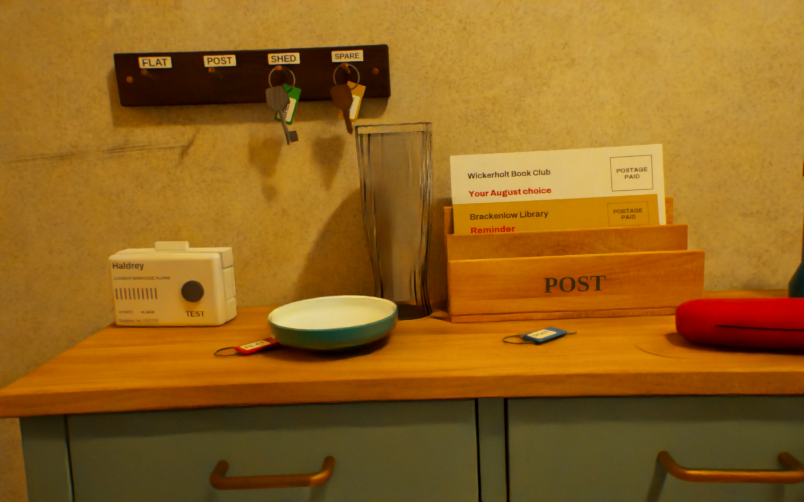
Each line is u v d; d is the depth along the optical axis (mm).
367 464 597
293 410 590
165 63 786
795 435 577
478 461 617
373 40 788
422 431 590
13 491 902
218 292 738
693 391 566
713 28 773
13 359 871
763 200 804
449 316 743
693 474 551
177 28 794
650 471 588
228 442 598
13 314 861
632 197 771
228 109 807
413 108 799
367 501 603
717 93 785
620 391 568
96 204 833
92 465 605
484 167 779
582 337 653
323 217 826
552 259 703
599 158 777
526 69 787
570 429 584
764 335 585
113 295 758
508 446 590
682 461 585
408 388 575
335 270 837
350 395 578
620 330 670
